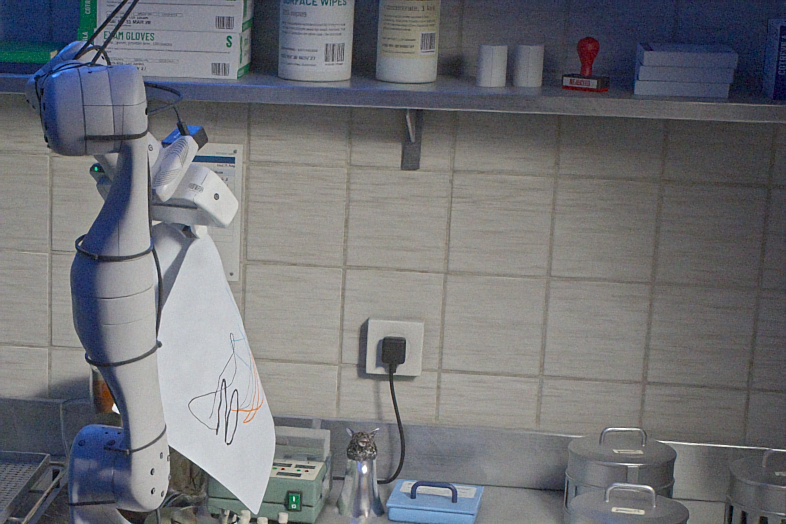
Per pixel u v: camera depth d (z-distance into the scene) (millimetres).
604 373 3163
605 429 2994
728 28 2991
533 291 3149
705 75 2846
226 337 2753
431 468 3233
